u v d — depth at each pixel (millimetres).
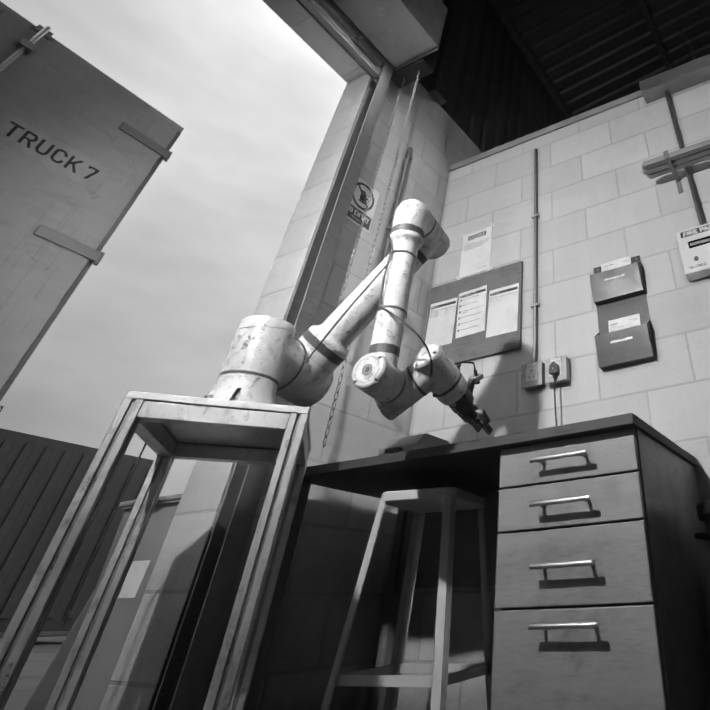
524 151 3223
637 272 2242
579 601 1121
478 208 3094
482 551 1620
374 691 1687
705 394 1852
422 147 3266
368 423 2150
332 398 2029
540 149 3160
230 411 1150
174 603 1372
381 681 1235
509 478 1370
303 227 2293
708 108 2713
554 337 2298
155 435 1211
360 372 1309
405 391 1395
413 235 1632
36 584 869
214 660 1373
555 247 2621
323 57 2965
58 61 2524
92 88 2634
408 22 2846
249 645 1176
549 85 6364
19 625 833
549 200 2850
